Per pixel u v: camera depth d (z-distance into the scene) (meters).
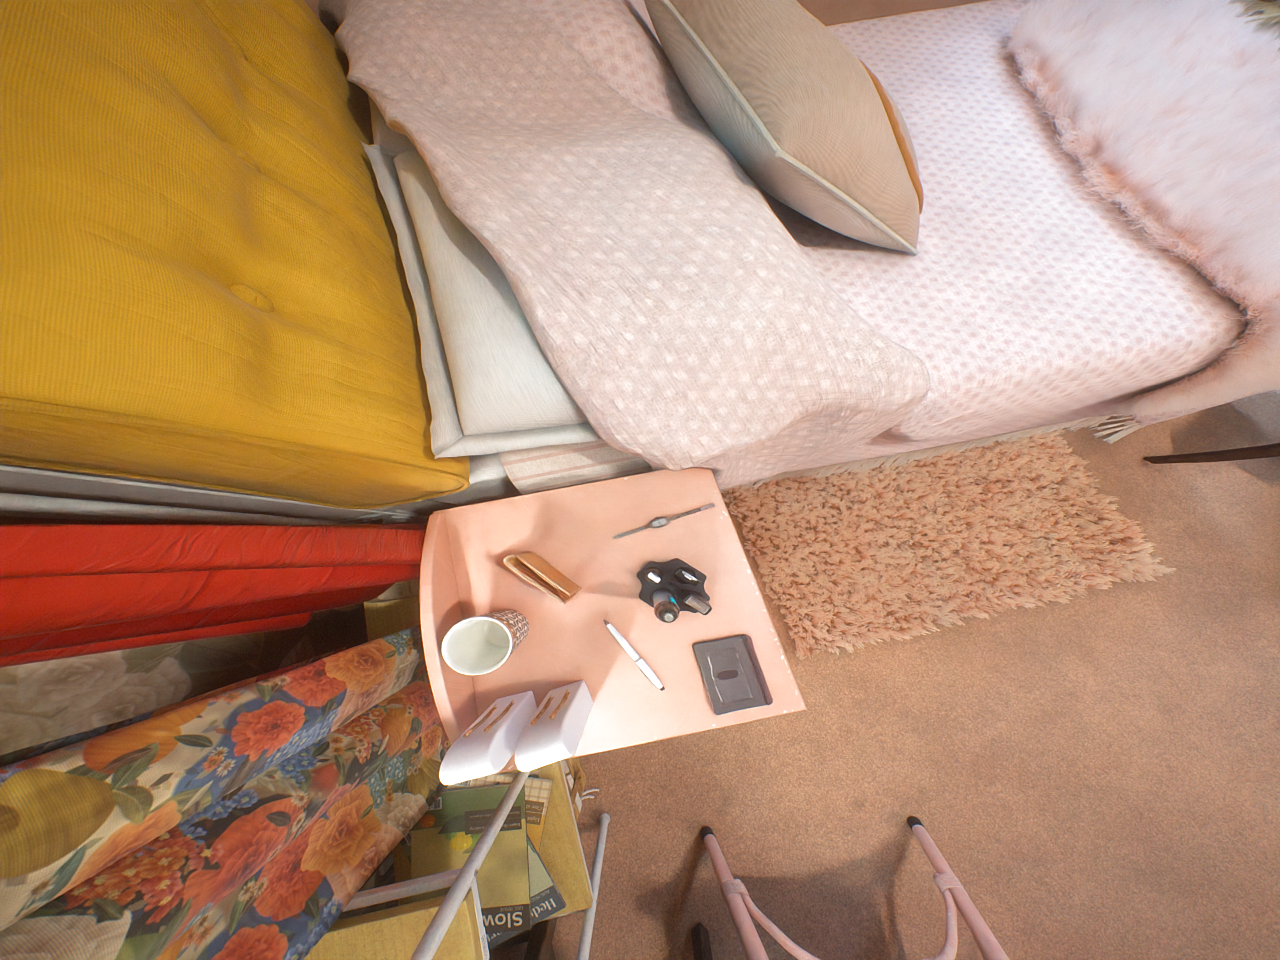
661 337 0.414
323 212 0.440
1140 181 0.676
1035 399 0.670
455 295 0.406
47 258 0.227
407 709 0.627
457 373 0.402
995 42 0.852
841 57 0.452
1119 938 0.876
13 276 0.214
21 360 0.207
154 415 0.253
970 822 0.946
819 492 1.184
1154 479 1.200
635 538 0.558
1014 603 1.078
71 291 0.229
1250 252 0.598
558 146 0.472
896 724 1.012
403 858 0.740
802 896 0.909
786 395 0.480
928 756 0.989
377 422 0.395
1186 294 0.638
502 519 0.571
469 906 0.427
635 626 0.522
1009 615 1.088
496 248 0.363
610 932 0.895
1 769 0.264
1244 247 0.598
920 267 0.665
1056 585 1.075
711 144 0.499
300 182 0.447
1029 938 0.878
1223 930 0.877
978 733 1.002
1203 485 1.191
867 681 1.044
